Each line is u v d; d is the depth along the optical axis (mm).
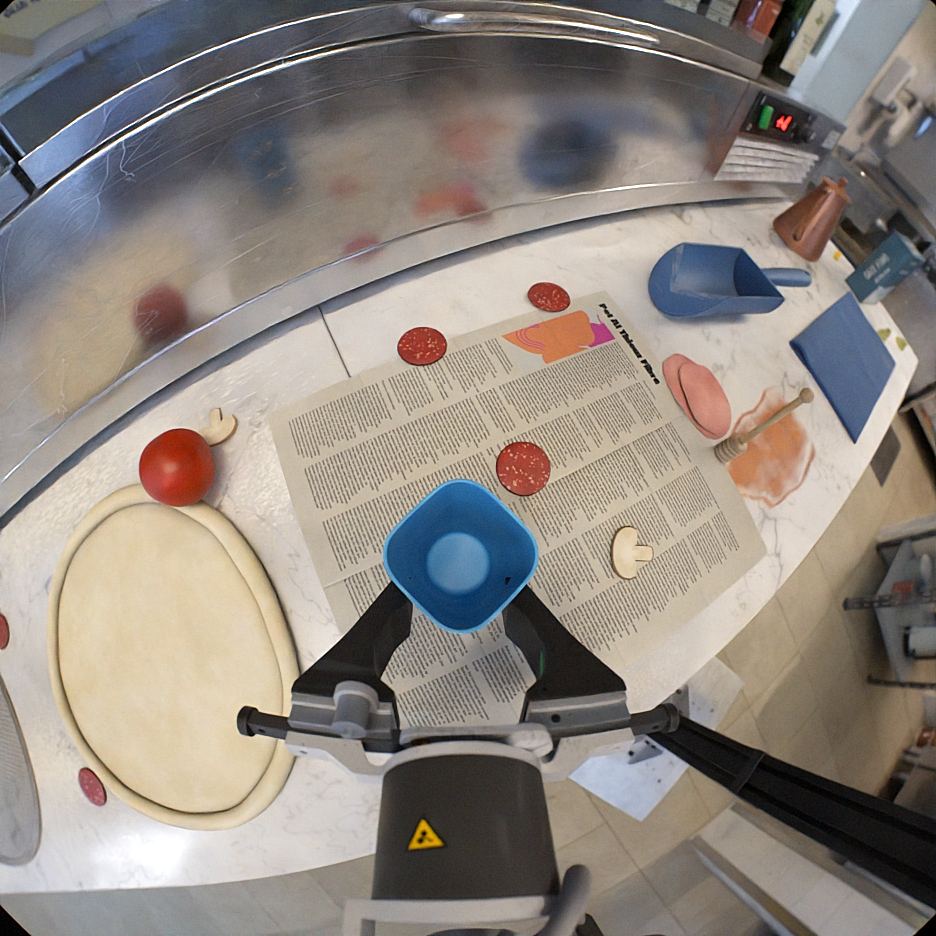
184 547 251
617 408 315
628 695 239
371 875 732
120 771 172
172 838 161
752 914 589
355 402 303
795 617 1073
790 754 881
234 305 256
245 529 265
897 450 1368
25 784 135
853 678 972
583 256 379
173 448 224
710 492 294
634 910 674
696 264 362
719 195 420
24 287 117
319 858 179
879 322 427
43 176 84
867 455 324
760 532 286
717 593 266
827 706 939
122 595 230
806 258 441
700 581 269
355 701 111
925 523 910
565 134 251
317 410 299
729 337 357
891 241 320
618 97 224
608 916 671
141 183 130
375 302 340
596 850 793
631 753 527
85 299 161
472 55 159
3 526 232
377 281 349
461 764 88
